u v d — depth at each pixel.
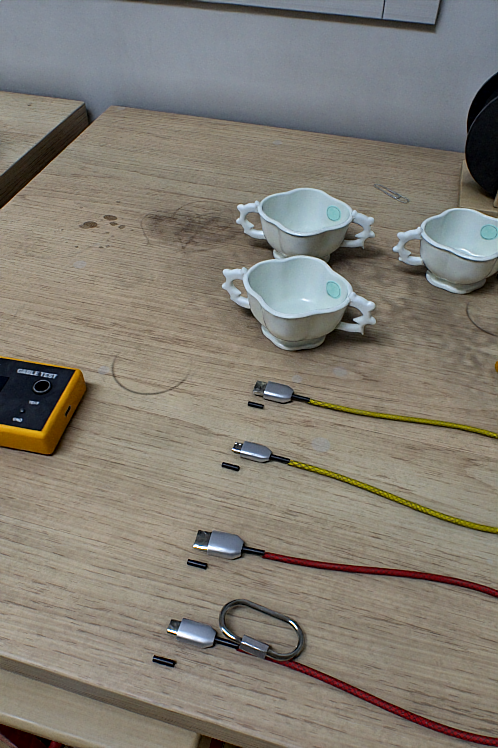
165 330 0.523
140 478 0.418
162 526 0.393
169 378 0.484
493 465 0.430
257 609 0.350
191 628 0.341
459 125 0.745
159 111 0.841
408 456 0.434
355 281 0.574
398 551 0.383
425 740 0.310
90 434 0.444
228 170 0.718
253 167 0.724
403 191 0.690
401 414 0.461
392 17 0.674
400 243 0.547
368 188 0.693
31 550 0.380
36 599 0.359
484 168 0.632
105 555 0.379
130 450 0.435
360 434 0.447
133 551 0.381
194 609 0.356
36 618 0.351
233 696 0.324
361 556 0.381
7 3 0.789
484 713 0.319
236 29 0.736
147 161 0.730
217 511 0.401
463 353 0.508
